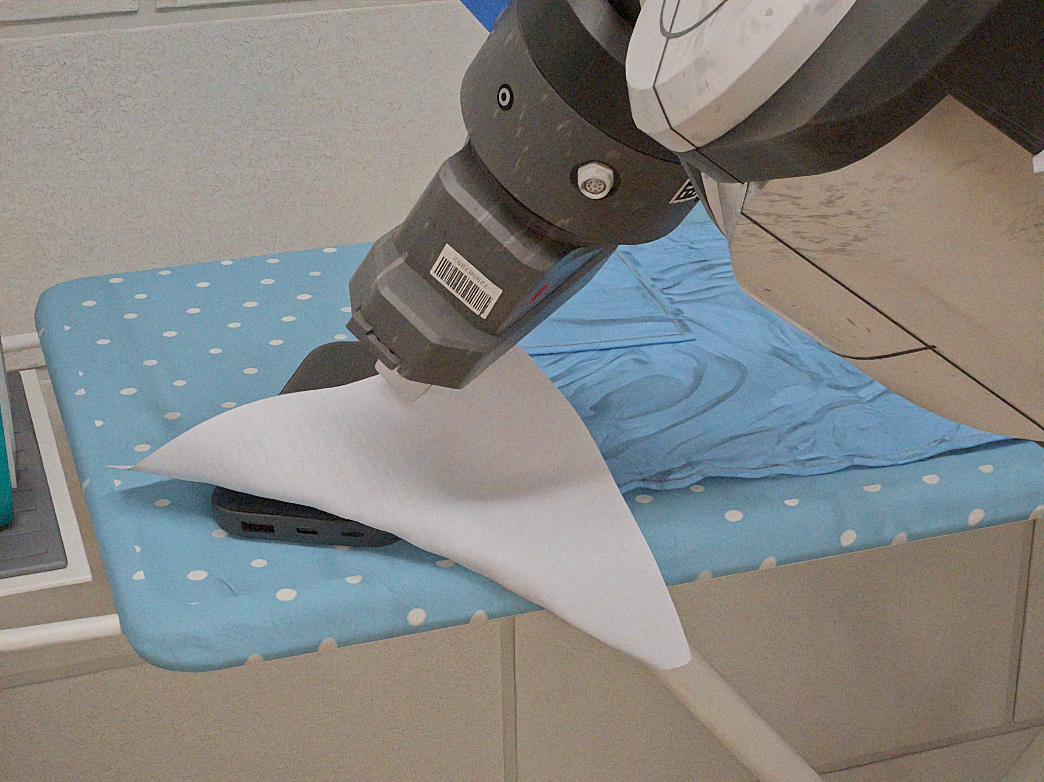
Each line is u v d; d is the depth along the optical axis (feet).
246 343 3.029
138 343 3.035
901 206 0.961
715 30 0.942
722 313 3.106
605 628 2.329
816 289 1.067
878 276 1.022
